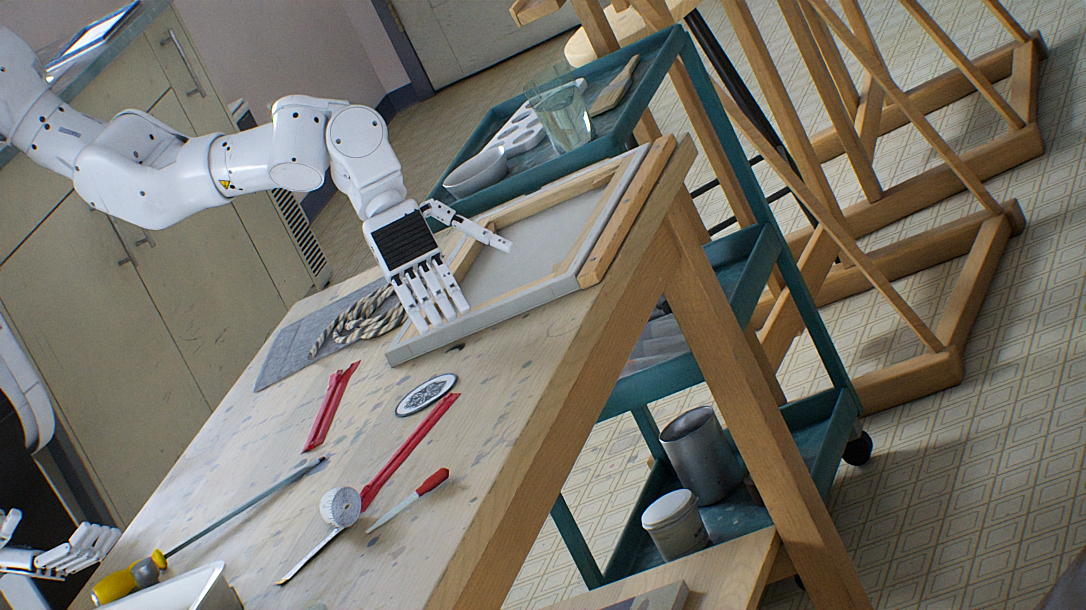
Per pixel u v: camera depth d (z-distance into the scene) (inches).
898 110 242.99
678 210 157.14
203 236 259.53
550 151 172.34
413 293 156.14
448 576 119.87
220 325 257.55
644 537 186.23
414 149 328.16
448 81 345.20
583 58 215.69
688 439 183.77
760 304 218.02
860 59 206.43
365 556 126.19
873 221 224.25
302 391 153.01
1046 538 165.17
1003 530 168.87
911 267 212.13
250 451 148.55
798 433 187.86
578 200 156.60
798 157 211.73
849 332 208.94
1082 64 233.22
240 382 160.82
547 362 136.10
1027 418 180.48
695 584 162.14
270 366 159.79
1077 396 179.45
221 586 126.88
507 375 137.52
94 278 242.60
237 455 149.14
